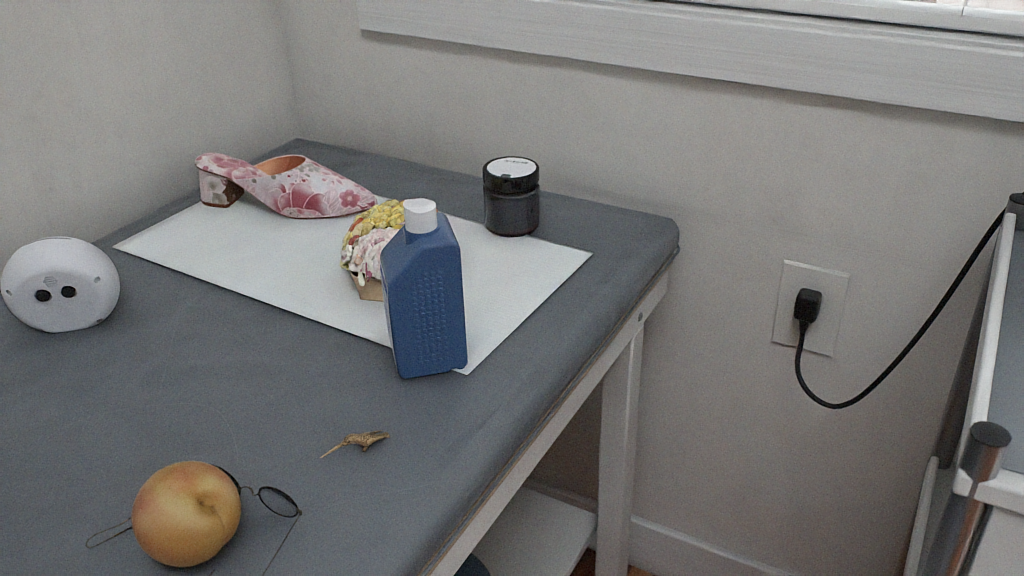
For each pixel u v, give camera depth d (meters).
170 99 1.206
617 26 1.069
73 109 1.081
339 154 1.326
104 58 1.101
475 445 0.768
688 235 1.178
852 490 1.245
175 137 1.229
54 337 0.919
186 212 1.155
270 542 0.673
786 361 1.196
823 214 1.070
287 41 1.366
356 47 1.304
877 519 1.247
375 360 0.871
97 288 0.902
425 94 1.283
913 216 1.017
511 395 0.825
